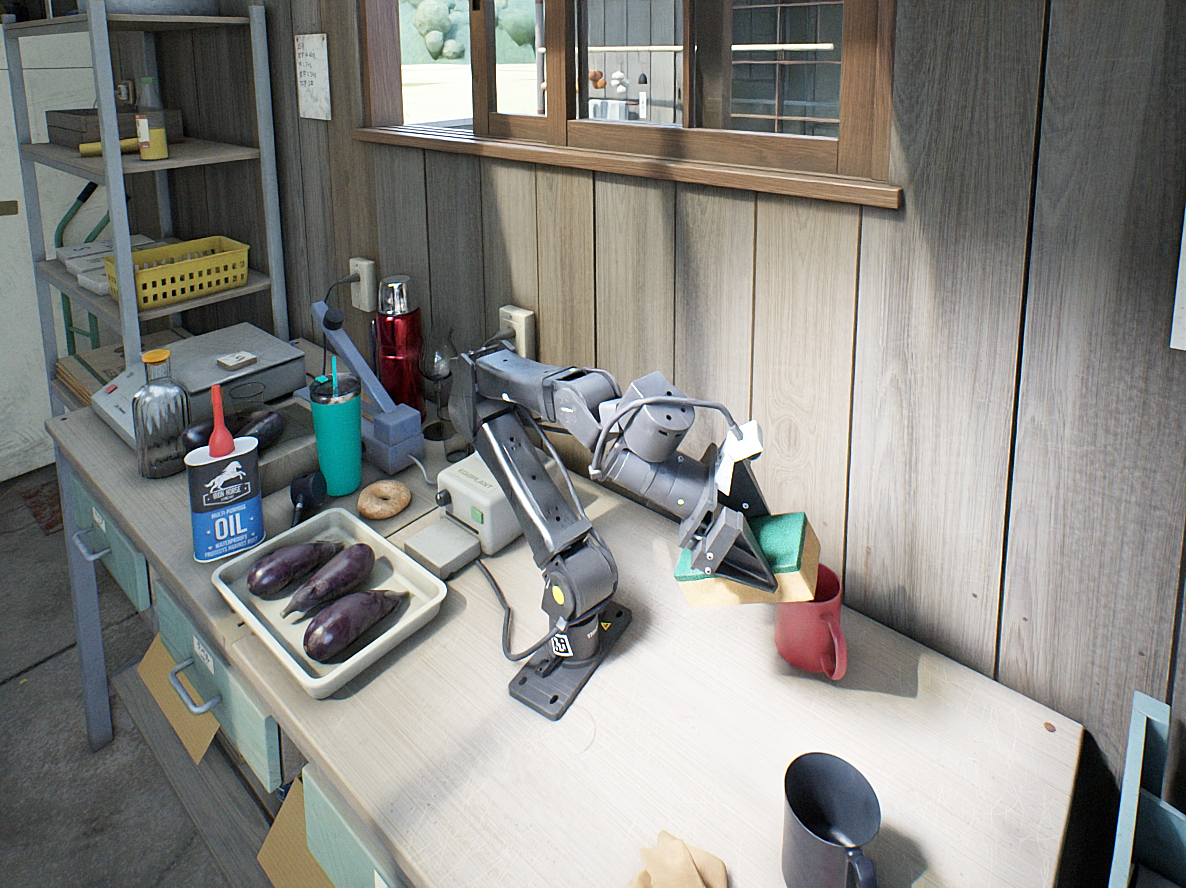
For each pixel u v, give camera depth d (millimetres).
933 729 831
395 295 1470
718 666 917
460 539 1119
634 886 644
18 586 2178
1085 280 790
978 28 831
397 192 1633
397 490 1256
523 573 1086
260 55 1905
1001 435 866
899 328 930
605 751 809
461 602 1030
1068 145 786
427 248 1584
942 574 932
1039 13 791
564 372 899
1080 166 781
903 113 896
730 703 866
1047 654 861
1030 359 835
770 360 1060
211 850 1305
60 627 2019
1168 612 778
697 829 729
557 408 854
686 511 778
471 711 860
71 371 2210
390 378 1486
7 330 2636
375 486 1265
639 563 1104
